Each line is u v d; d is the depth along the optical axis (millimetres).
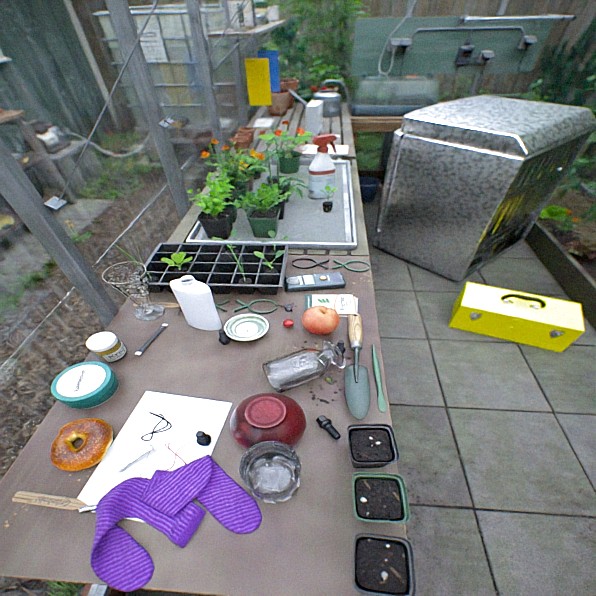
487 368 1616
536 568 1051
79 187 3221
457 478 1252
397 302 1980
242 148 1775
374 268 2236
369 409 665
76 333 1853
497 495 1205
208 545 505
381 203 2122
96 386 669
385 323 1854
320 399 684
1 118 2322
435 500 1199
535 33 2263
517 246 2394
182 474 562
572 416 1423
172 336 823
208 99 1596
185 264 973
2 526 530
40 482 577
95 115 4111
